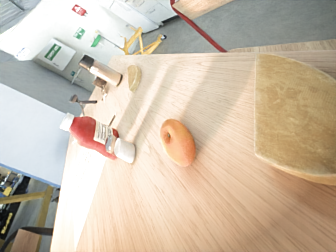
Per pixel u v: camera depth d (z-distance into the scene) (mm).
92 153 467
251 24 865
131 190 251
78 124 345
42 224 1431
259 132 134
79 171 476
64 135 966
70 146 742
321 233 96
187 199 172
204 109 217
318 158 101
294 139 114
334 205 97
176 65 340
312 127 110
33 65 1814
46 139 923
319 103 113
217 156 170
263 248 111
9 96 919
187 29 1467
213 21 1184
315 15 621
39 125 932
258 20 840
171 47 1545
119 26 2761
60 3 2450
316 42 312
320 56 142
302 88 125
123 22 2826
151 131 289
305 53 153
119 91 571
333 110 106
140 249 186
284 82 138
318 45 307
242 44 843
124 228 222
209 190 159
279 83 141
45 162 887
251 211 126
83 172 447
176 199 182
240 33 897
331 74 130
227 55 235
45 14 2296
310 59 147
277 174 125
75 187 437
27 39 2087
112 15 2778
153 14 1940
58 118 982
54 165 899
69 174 541
